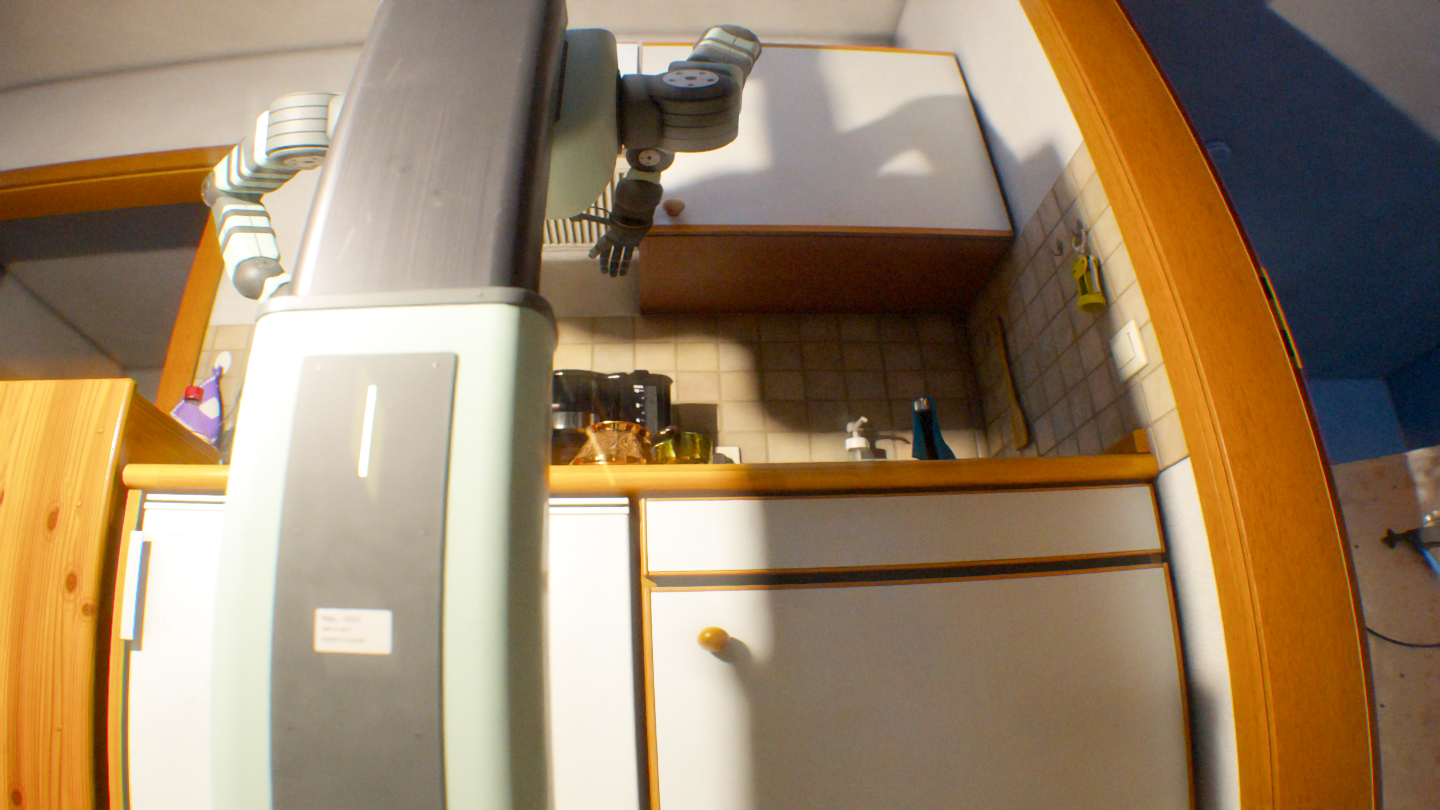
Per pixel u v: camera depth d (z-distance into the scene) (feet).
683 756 3.167
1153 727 3.274
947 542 3.611
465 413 1.979
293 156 3.251
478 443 1.948
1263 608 2.946
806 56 5.920
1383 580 3.607
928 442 5.258
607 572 3.483
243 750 1.611
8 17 6.139
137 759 2.961
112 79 7.163
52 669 3.012
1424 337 14.611
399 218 2.275
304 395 1.978
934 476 3.692
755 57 3.899
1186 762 3.203
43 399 3.558
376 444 1.931
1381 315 13.640
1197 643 3.380
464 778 1.618
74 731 2.904
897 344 6.192
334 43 7.314
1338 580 3.004
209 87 7.105
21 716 2.898
